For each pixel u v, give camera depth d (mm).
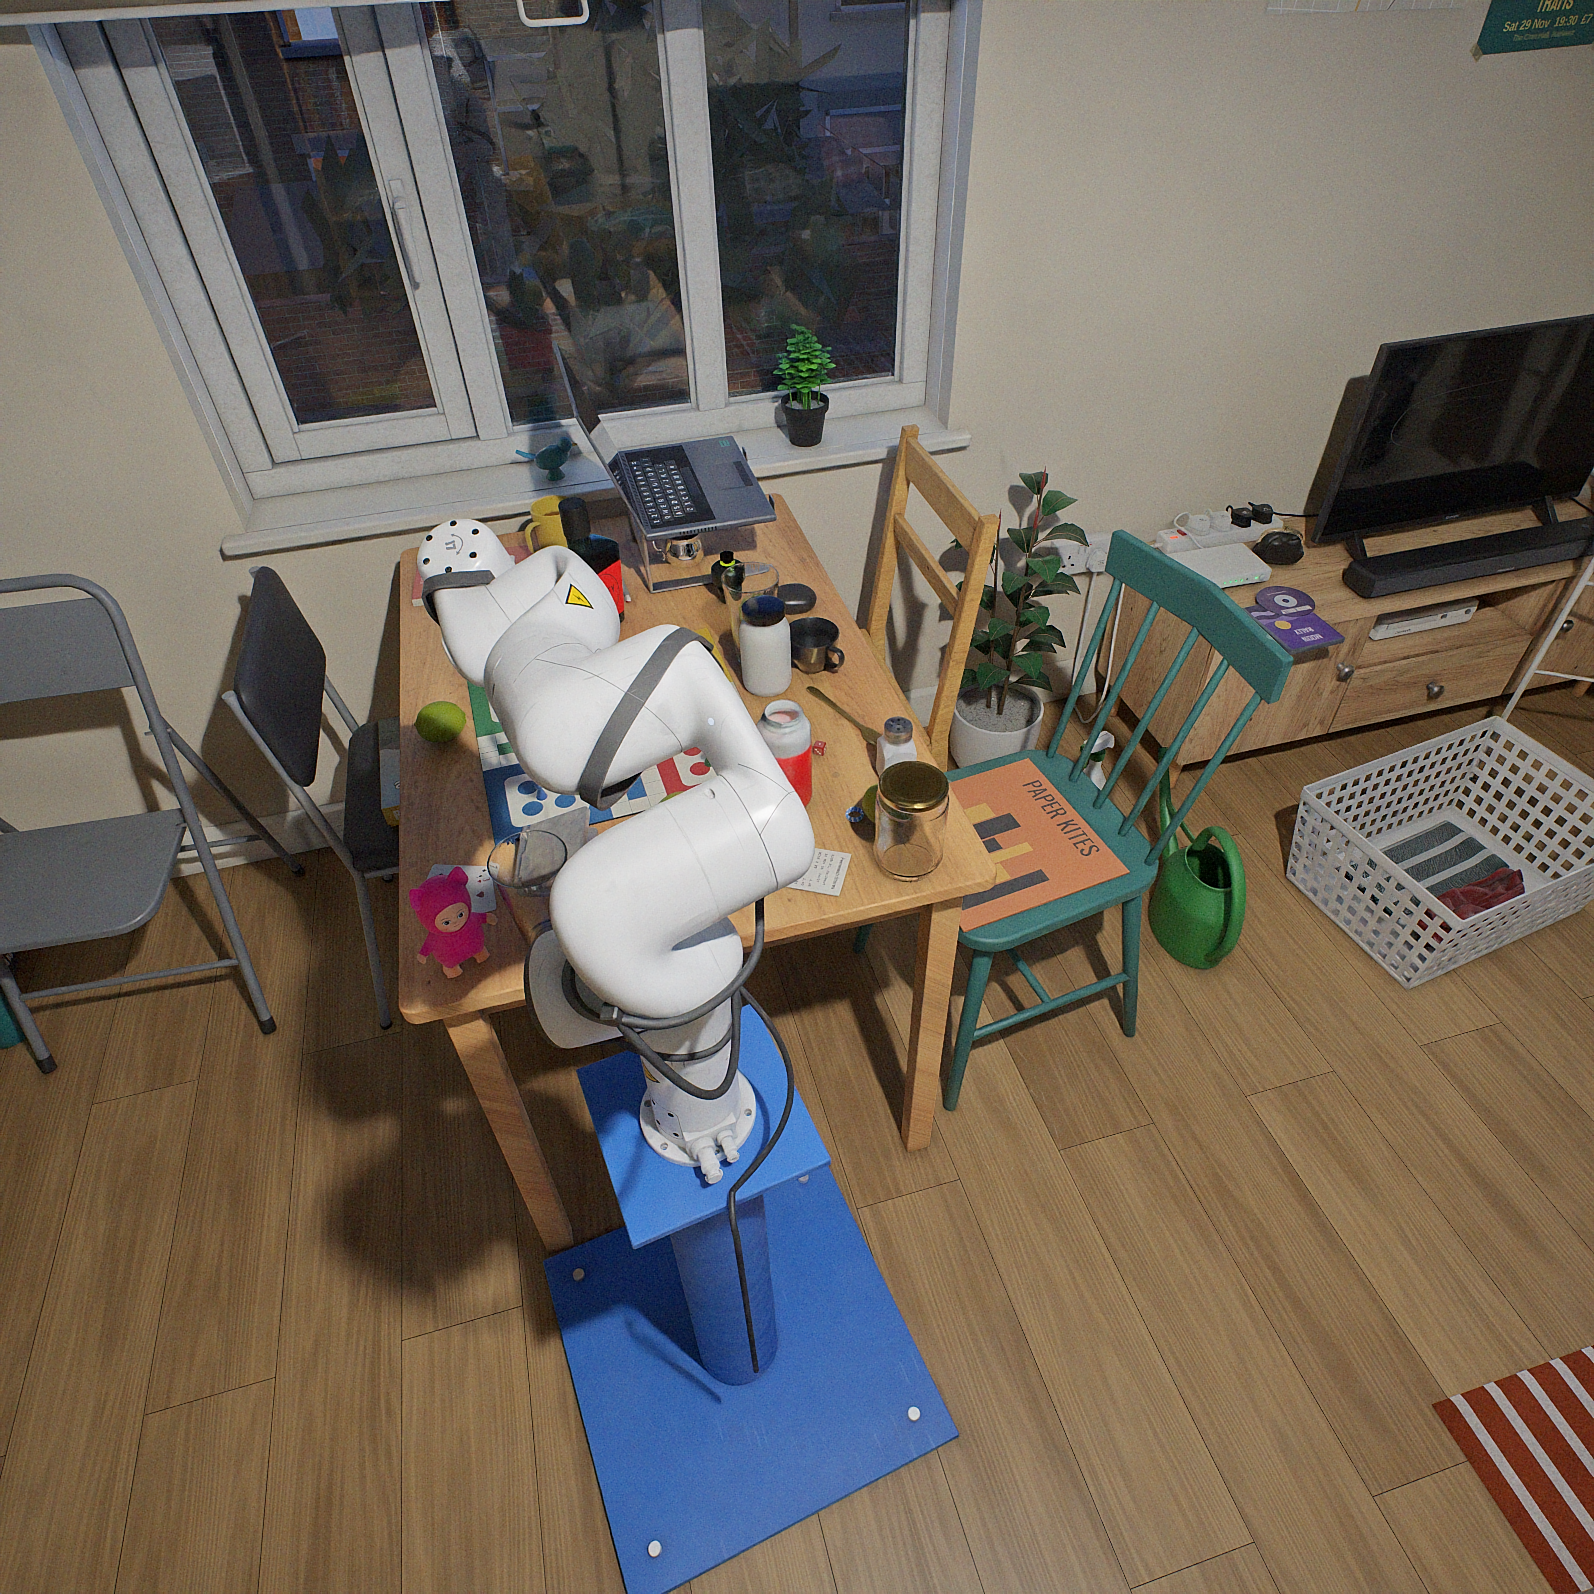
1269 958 2130
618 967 613
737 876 627
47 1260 1728
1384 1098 1893
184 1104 1936
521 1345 1615
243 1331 1639
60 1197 1808
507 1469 1492
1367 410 2112
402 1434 1528
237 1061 2002
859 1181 1798
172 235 1684
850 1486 1457
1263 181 1991
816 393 2108
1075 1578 1386
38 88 1427
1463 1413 1514
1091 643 1785
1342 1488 1454
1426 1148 1820
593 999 768
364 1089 1951
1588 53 1999
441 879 1138
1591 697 2730
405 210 1722
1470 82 1974
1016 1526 1429
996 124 1793
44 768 2109
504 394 2011
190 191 1665
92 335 1636
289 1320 1649
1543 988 2061
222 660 2059
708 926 651
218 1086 1963
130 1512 1464
